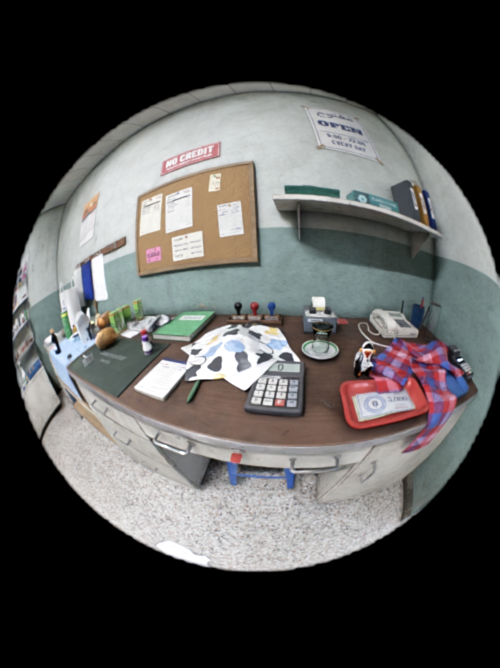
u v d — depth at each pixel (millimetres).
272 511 558
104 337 556
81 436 714
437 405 219
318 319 626
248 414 342
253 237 709
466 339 339
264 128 464
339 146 447
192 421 320
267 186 625
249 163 566
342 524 360
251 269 783
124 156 522
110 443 814
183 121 417
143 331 564
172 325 718
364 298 741
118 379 412
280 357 515
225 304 862
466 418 196
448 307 493
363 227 621
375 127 244
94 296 959
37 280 646
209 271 814
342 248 680
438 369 321
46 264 770
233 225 703
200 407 358
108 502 273
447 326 507
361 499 494
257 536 383
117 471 606
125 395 363
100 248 846
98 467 538
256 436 291
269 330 638
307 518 477
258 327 633
